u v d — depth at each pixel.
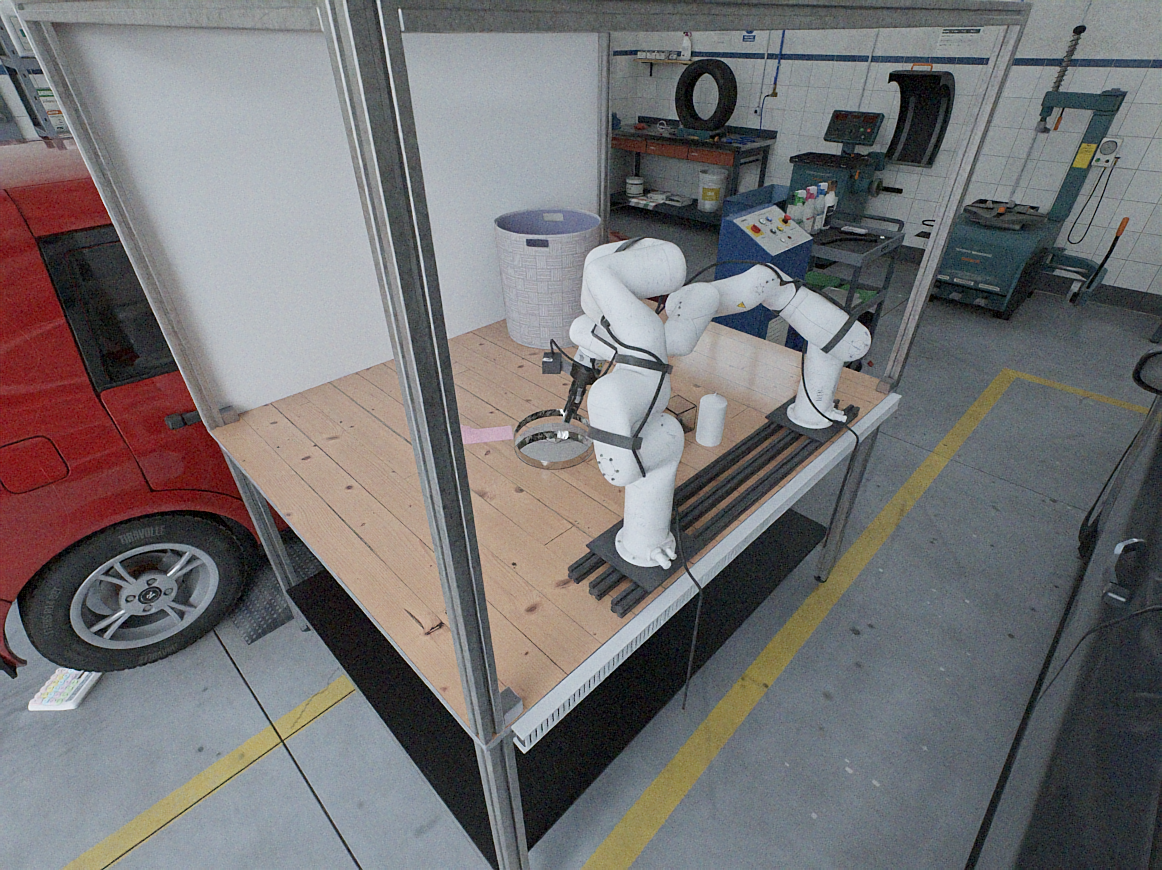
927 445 3.148
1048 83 4.437
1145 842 0.758
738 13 0.683
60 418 1.606
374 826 1.648
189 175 1.431
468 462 1.545
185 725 1.887
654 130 6.421
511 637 1.102
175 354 1.531
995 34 4.528
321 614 1.945
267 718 1.906
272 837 1.628
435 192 1.893
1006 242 4.201
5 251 1.530
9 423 1.547
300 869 1.567
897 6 0.914
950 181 1.533
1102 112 4.072
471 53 1.797
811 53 5.430
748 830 1.641
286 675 2.028
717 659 2.078
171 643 2.050
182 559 1.979
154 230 1.426
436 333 0.554
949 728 1.881
